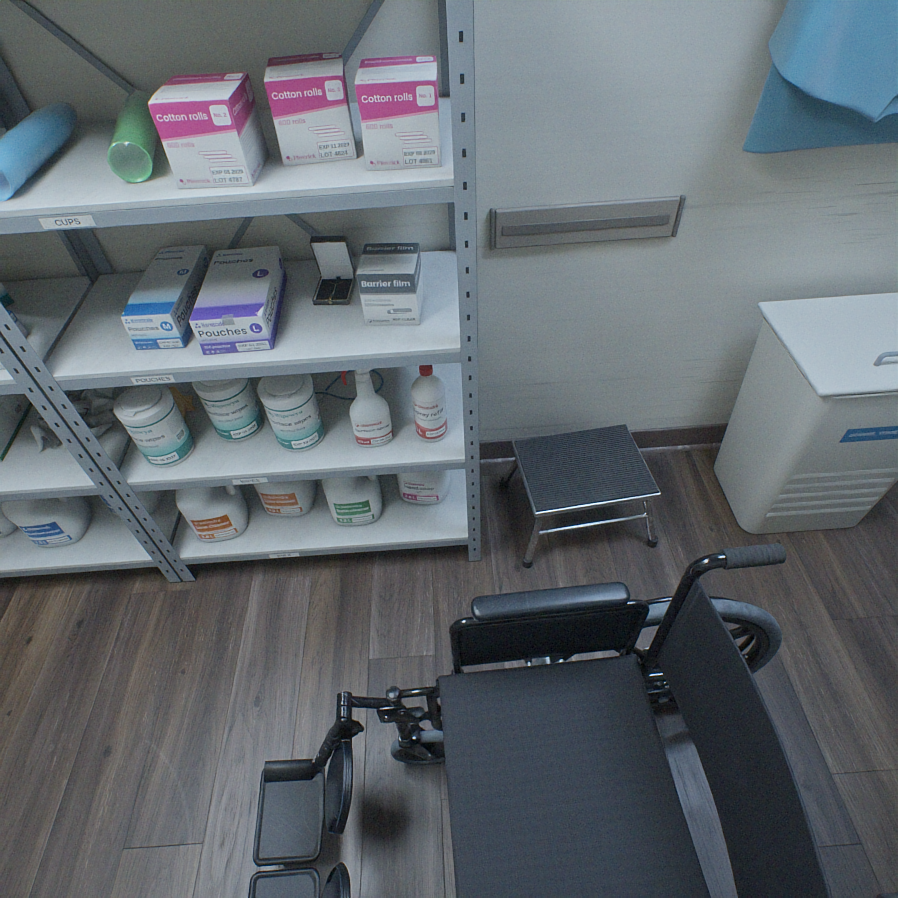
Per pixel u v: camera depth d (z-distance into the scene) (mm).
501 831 948
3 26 1109
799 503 1702
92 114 1224
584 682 1089
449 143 1055
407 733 1260
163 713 1551
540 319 1656
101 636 1703
